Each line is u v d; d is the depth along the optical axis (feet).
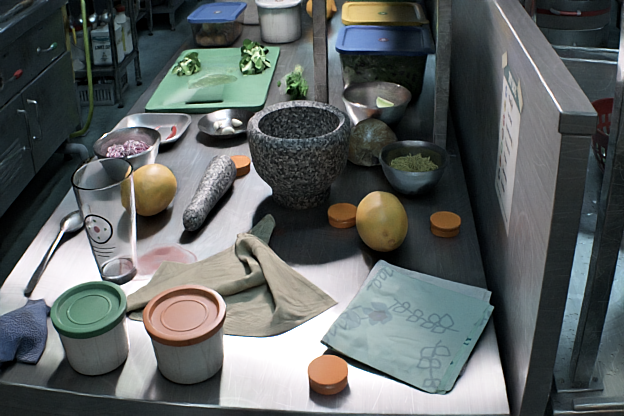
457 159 4.119
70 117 10.724
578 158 1.951
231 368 2.669
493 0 3.004
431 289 2.979
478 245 3.338
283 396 2.535
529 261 2.349
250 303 3.009
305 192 3.597
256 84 5.154
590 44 6.565
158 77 5.552
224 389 2.571
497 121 3.034
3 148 8.558
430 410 2.445
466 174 4.136
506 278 2.779
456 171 3.989
